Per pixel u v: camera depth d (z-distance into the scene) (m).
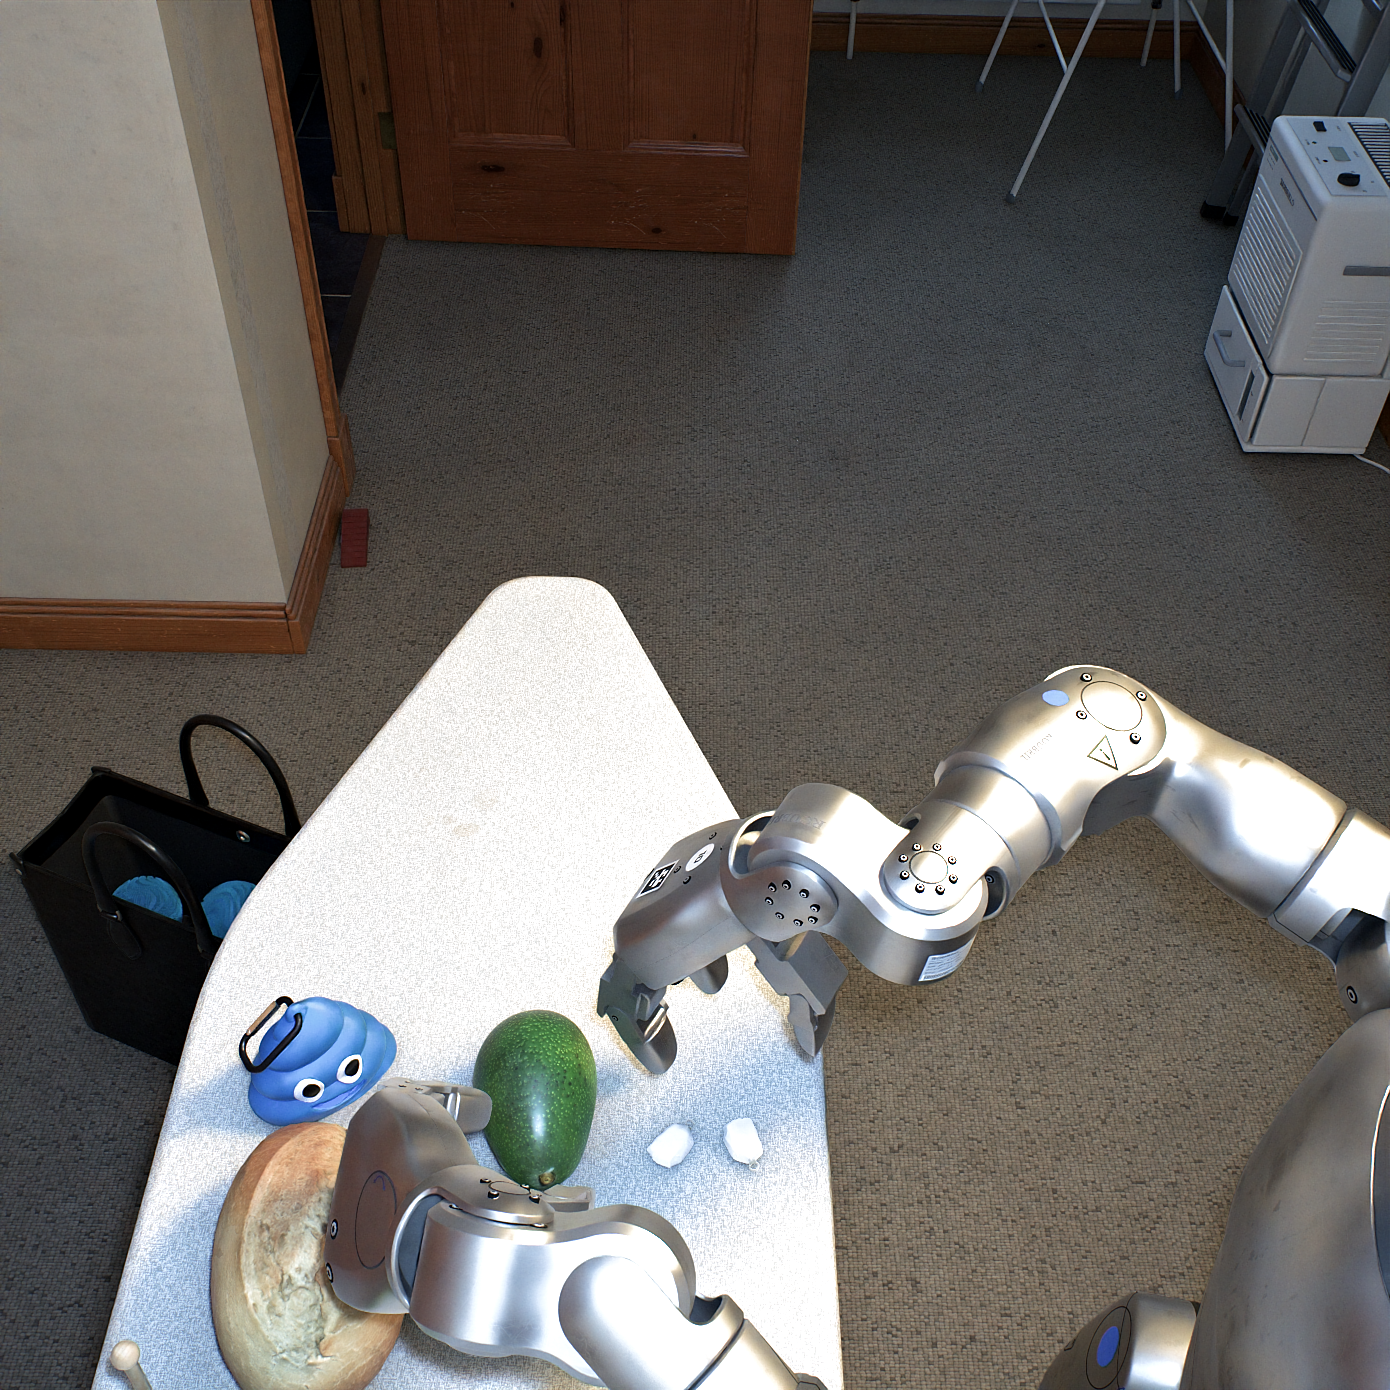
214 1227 0.839
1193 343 3.090
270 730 2.296
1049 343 3.078
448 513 2.662
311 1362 0.737
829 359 3.021
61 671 2.373
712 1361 0.549
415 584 2.531
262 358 2.194
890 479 2.757
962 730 2.328
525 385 2.936
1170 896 2.117
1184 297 3.212
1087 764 0.712
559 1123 0.827
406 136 3.124
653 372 2.976
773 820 0.689
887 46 4.019
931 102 3.830
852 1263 1.743
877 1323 1.696
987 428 2.872
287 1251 0.749
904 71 3.952
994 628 2.488
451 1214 0.568
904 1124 1.866
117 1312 0.807
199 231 1.924
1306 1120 0.671
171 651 2.406
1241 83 3.700
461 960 0.964
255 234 2.146
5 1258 1.725
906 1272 1.737
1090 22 3.198
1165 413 2.918
